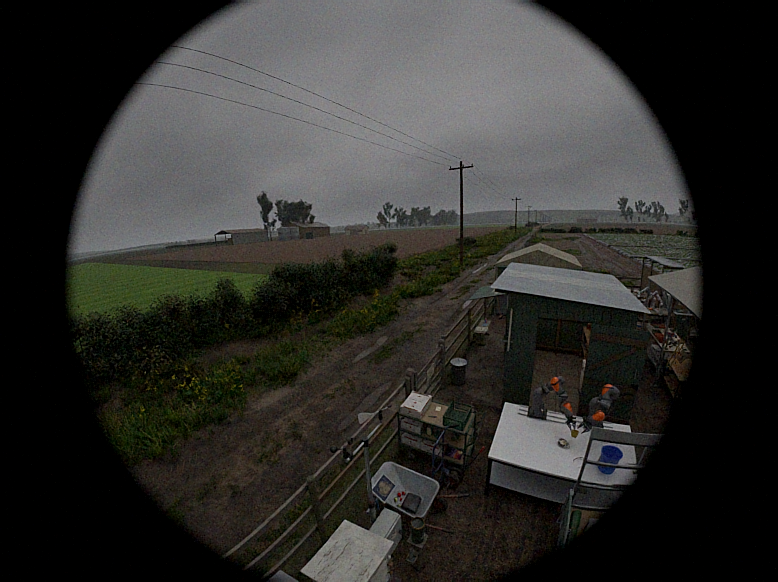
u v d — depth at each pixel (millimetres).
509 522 3122
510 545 2802
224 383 6290
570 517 2555
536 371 6671
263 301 9758
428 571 2622
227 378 6699
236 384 6093
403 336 9377
